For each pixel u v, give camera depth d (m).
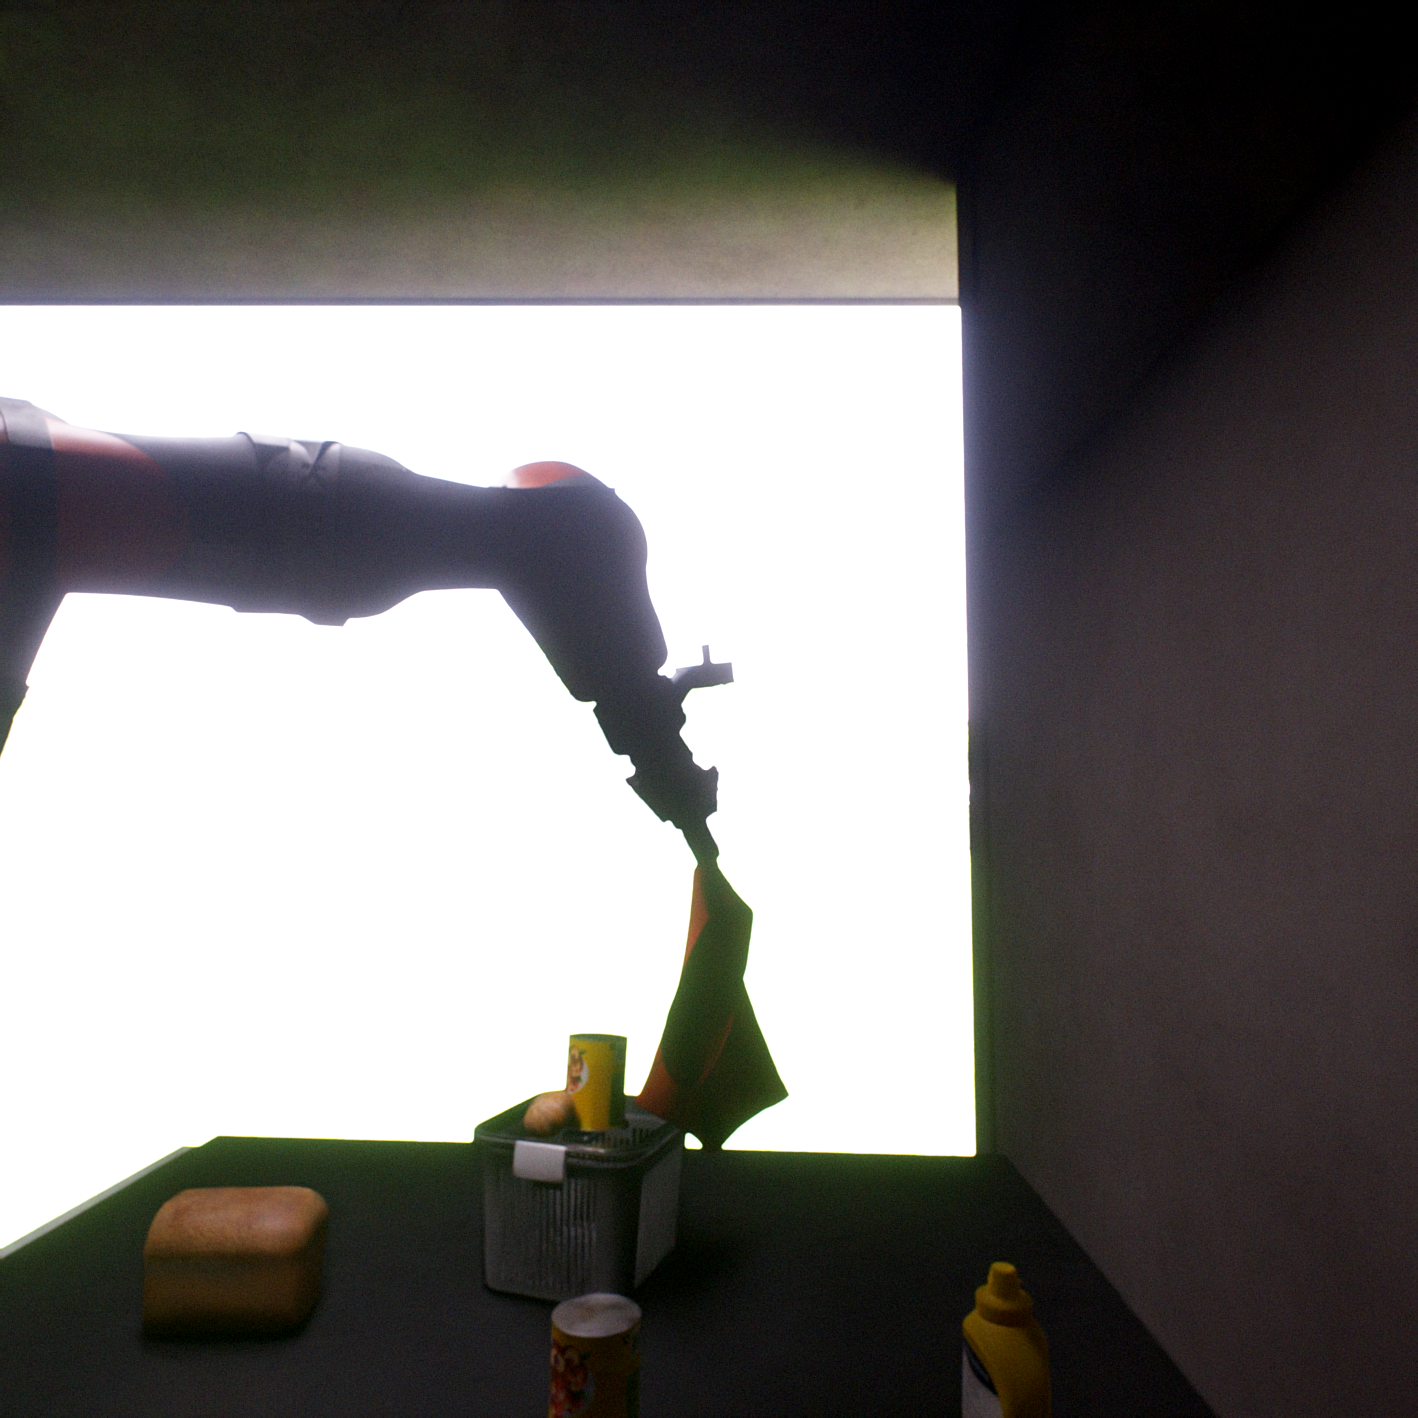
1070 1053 1.444
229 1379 0.920
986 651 1.943
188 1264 0.985
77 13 1.773
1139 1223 1.197
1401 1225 0.734
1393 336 0.754
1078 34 1.457
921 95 1.942
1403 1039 0.734
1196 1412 0.889
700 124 2.030
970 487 2.047
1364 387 0.788
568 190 2.247
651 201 2.283
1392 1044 0.746
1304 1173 0.858
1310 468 0.860
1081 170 1.438
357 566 0.712
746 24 1.776
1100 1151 1.324
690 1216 1.321
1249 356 0.964
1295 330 0.885
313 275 2.612
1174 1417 0.881
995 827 1.864
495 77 1.911
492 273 2.590
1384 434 0.763
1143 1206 1.187
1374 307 0.776
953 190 2.228
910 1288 1.122
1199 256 1.070
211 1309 0.981
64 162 2.176
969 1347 0.738
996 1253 1.218
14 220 2.390
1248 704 0.959
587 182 2.219
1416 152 0.730
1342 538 0.814
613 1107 1.153
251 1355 0.962
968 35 1.794
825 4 1.731
